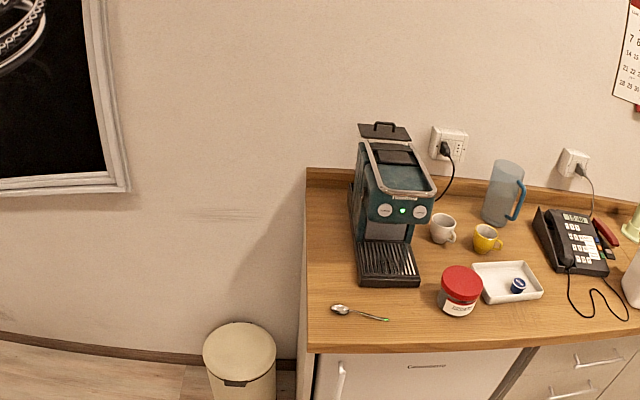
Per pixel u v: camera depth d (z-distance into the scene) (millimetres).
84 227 1269
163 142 1077
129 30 862
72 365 1675
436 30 854
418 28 856
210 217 1240
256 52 916
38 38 836
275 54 920
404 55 906
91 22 801
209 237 1289
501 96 950
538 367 842
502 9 790
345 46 901
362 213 860
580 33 785
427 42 877
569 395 874
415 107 996
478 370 849
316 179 1116
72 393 1561
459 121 1012
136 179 1153
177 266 1372
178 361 1714
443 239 938
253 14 851
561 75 880
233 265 1363
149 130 1052
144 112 1016
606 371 889
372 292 831
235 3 832
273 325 1553
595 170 1063
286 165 1123
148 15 840
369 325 764
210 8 838
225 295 1455
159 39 885
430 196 693
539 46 838
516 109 969
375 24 859
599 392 971
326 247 937
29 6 769
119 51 898
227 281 1411
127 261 1363
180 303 1490
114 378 1647
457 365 832
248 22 865
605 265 867
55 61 889
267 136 1067
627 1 672
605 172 1062
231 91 984
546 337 734
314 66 938
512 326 757
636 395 1037
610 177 1072
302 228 1261
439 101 979
